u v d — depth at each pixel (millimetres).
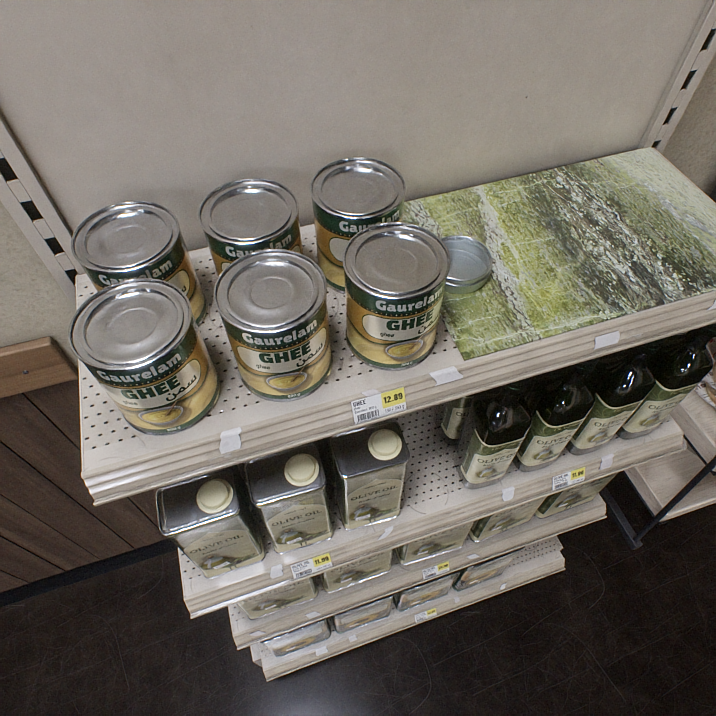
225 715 1389
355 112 621
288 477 643
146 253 523
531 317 619
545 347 604
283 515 675
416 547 1037
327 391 564
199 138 586
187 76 533
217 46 521
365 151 666
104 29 482
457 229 708
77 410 968
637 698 1409
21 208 576
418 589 1223
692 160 979
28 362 826
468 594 1414
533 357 603
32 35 469
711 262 669
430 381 579
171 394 486
